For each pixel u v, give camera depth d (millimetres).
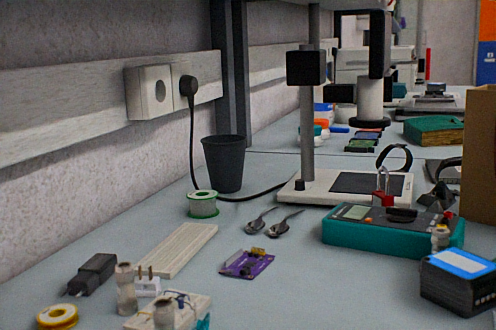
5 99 584
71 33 746
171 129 1050
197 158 1175
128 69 799
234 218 824
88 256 700
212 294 583
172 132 1055
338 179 928
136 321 516
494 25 7371
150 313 530
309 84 866
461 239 663
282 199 866
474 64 7876
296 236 741
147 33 946
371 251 677
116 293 594
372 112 852
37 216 696
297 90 2042
